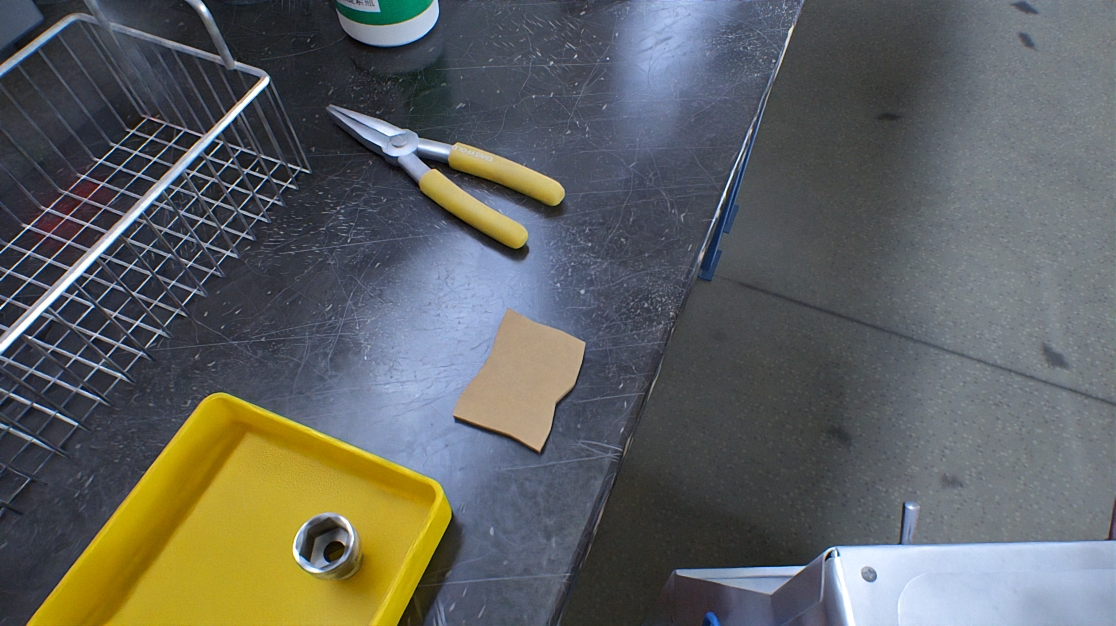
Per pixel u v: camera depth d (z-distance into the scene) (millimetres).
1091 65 1712
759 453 1177
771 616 356
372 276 383
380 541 304
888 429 1203
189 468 313
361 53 482
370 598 292
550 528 311
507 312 366
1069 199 1484
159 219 403
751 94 464
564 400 344
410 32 479
